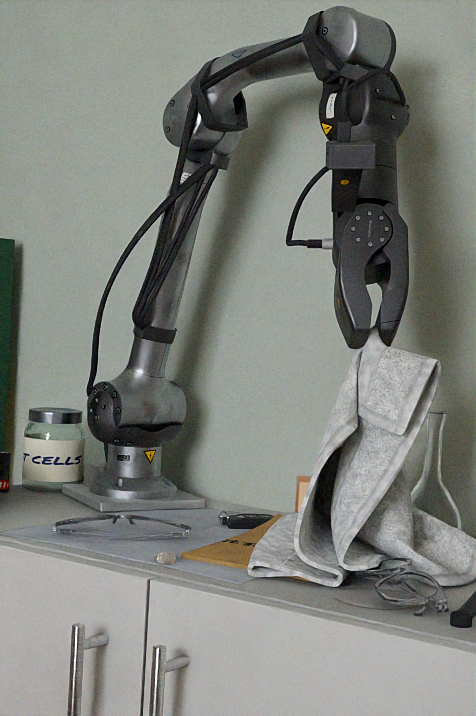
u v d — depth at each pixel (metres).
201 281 1.571
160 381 1.467
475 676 0.921
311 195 1.476
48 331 1.724
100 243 1.668
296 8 1.486
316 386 1.474
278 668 1.021
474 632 0.974
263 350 1.517
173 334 1.457
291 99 1.491
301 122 1.483
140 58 1.625
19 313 1.756
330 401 1.463
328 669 0.994
